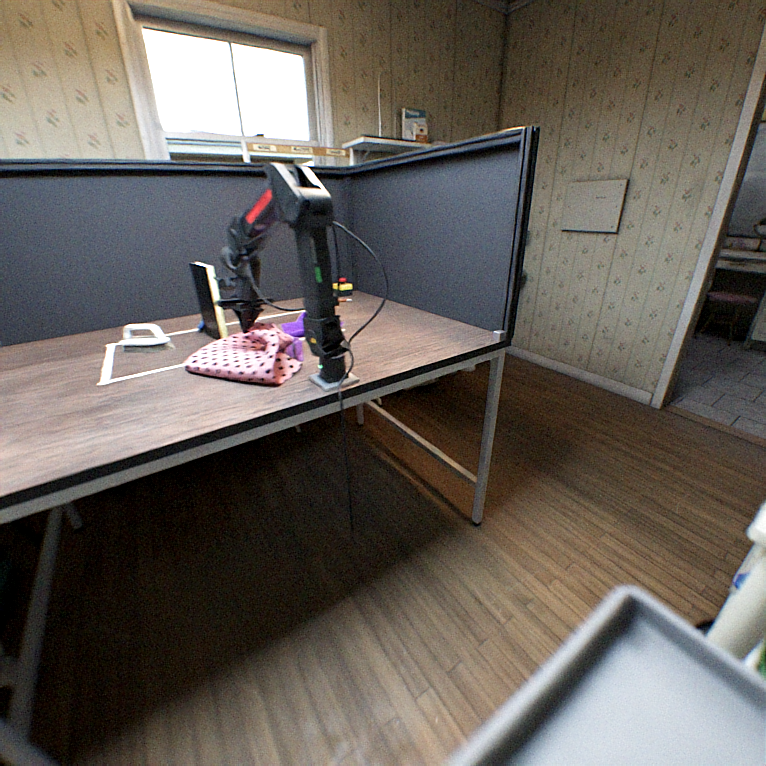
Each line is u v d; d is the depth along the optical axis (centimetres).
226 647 103.0
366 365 91.7
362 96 206.1
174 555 132.4
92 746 80.9
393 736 83.9
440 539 138.0
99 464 56.2
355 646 103.3
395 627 108.1
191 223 131.9
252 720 86.9
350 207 163.1
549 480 166.9
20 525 129.4
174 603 115.3
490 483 166.1
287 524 146.1
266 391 79.2
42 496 52.7
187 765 78.6
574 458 181.2
